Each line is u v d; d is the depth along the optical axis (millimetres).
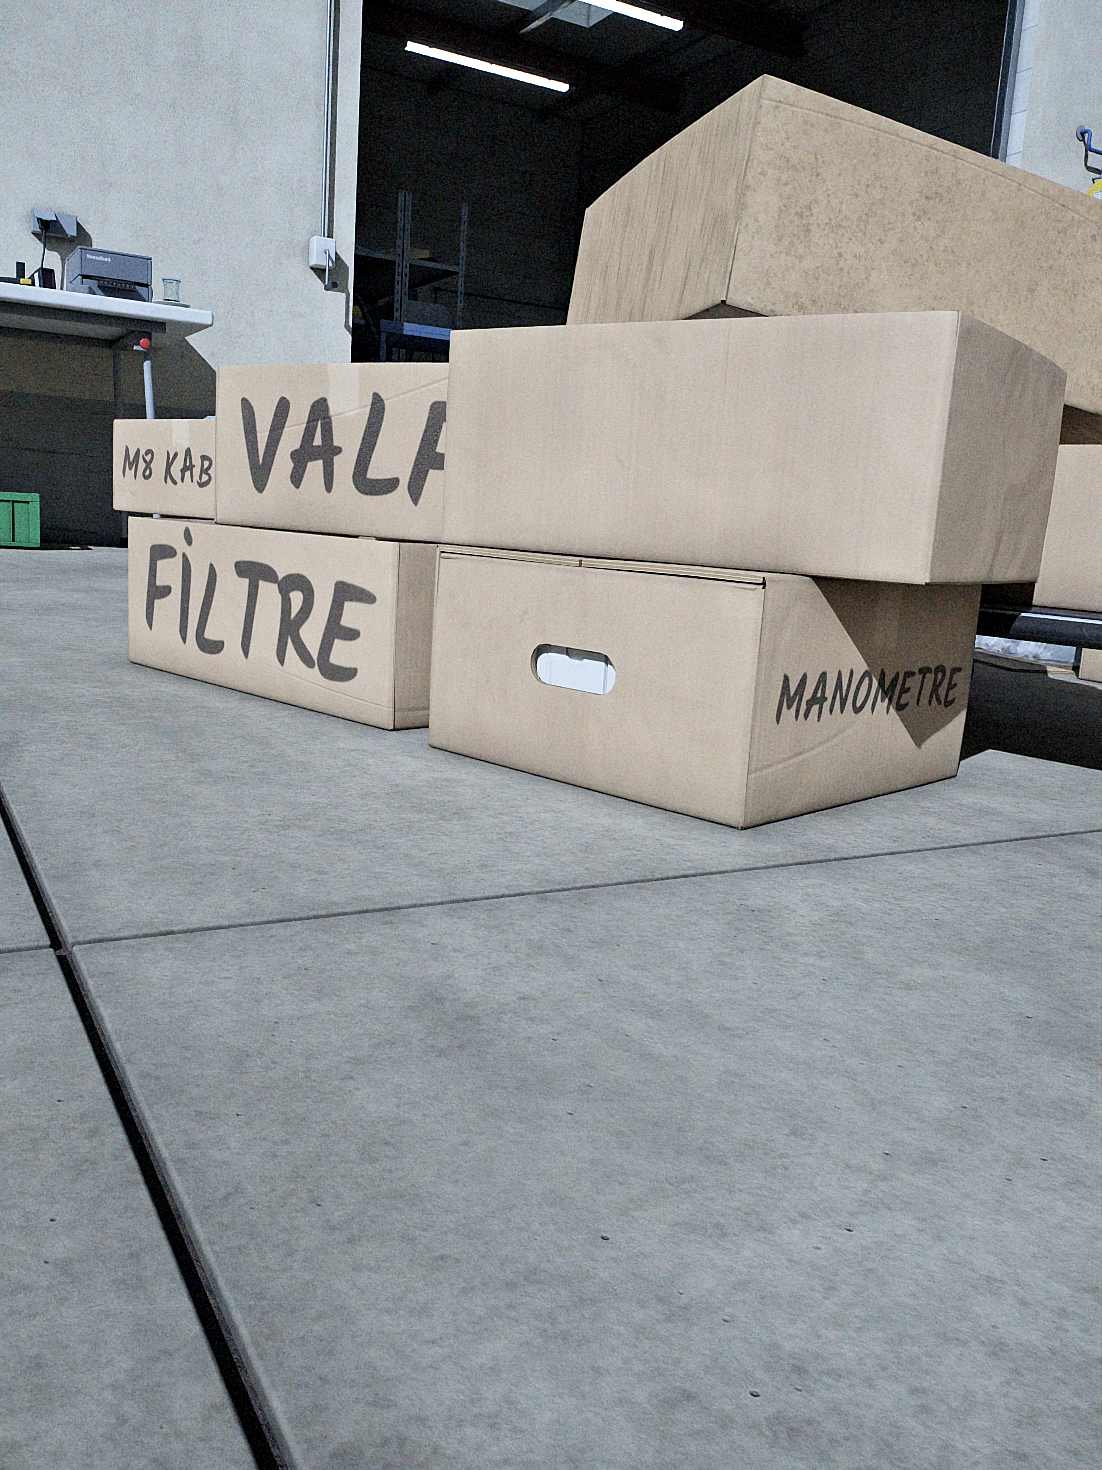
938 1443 278
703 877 713
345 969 536
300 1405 276
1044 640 1014
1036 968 596
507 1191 369
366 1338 300
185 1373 284
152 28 4055
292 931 579
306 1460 261
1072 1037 514
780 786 852
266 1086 425
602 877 700
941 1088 458
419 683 1120
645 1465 265
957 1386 297
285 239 4393
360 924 595
